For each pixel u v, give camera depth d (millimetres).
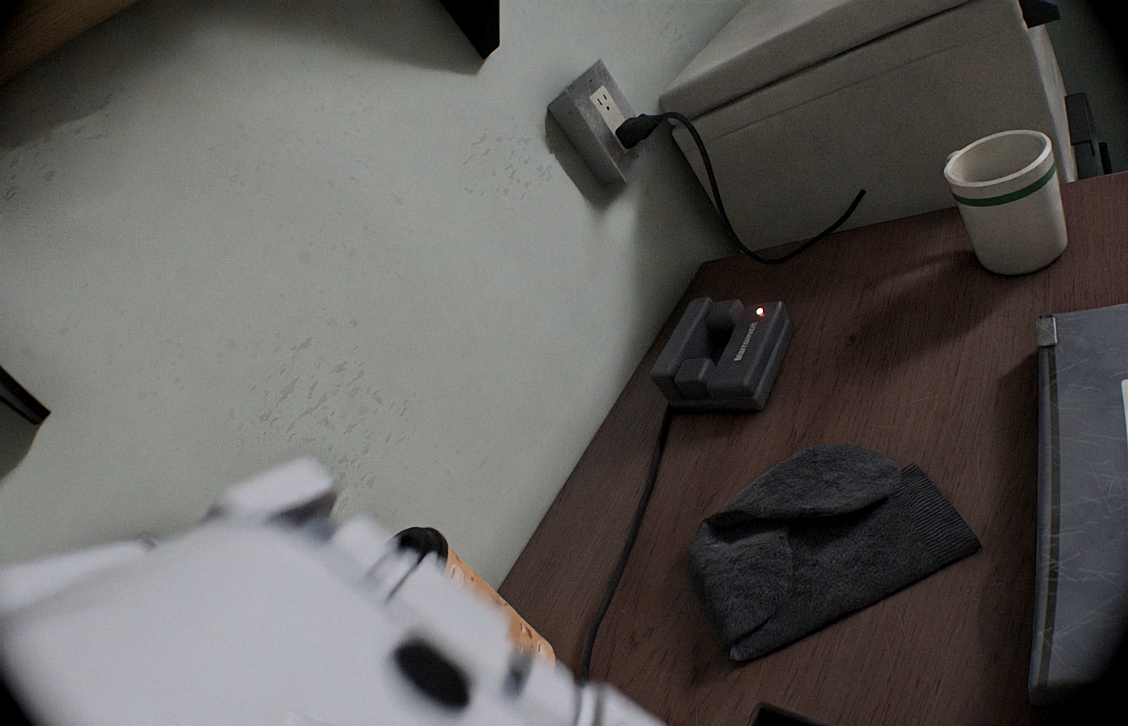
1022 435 341
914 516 345
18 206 335
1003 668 255
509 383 584
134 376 379
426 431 521
